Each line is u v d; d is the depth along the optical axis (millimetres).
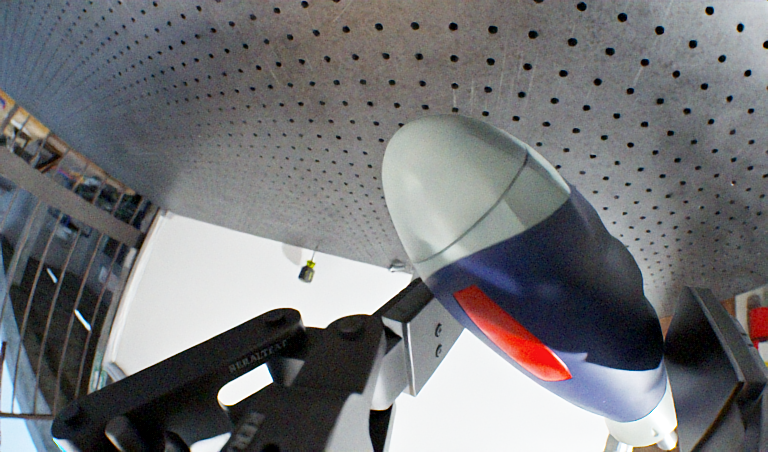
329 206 487
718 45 71
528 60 150
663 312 477
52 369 1684
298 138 315
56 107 350
